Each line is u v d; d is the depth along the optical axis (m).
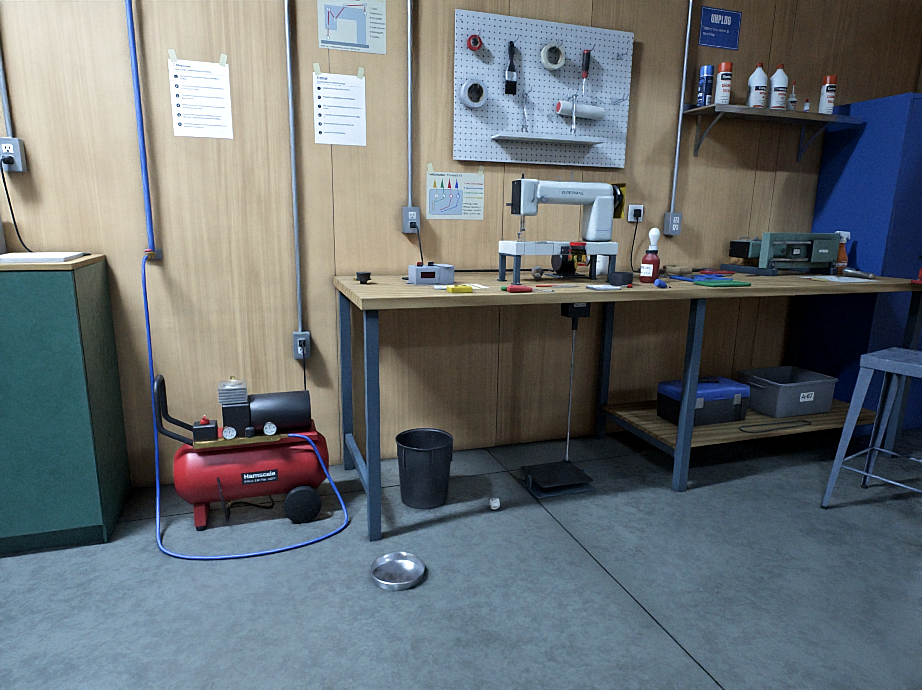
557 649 1.624
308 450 2.270
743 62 3.061
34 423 1.942
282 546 2.107
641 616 1.765
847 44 3.250
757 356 3.513
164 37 2.227
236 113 2.358
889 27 3.319
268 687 1.478
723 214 3.220
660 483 2.661
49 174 2.200
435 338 2.831
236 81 2.334
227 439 2.140
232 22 2.288
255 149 2.407
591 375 3.162
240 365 2.566
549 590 1.881
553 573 1.972
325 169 2.510
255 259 2.495
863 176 3.129
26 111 2.139
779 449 3.082
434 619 1.737
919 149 2.976
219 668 1.537
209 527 2.226
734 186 3.205
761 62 3.096
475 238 2.791
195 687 1.474
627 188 2.996
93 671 1.520
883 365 2.247
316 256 2.573
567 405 3.153
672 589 1.897
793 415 2.989
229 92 2.334
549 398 3.107
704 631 1.705
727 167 3.165
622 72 2.830
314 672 1.528
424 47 2.536
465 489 2.571
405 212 2.606
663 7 2.854
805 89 3.223
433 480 2.362
